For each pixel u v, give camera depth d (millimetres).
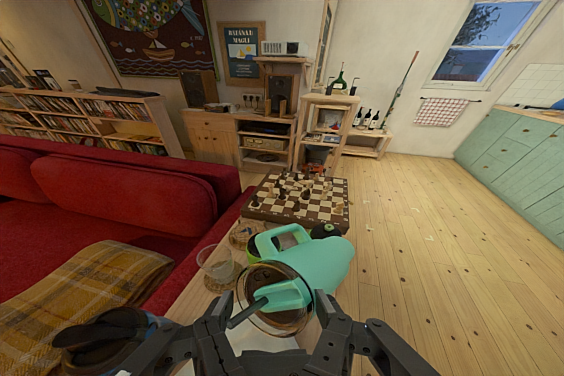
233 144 1906
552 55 1804
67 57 2106
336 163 1688
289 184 749
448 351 823
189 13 1537
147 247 809
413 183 2089
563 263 1236
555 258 1269
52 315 494
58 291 553
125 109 1612
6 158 827
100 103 1633
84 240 836
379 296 1017
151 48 1805
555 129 1514
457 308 976
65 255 766
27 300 531
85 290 556
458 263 1212
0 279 672
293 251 203
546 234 1443
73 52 2046
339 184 761
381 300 999
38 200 947
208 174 783
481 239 1397
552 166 1467
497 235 1438
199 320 113
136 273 605
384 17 1891
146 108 1538
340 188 735
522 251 1312
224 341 91
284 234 529
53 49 2077
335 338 92
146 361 84
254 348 329
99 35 1826
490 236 1426
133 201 709
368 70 2230
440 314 949
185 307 395
